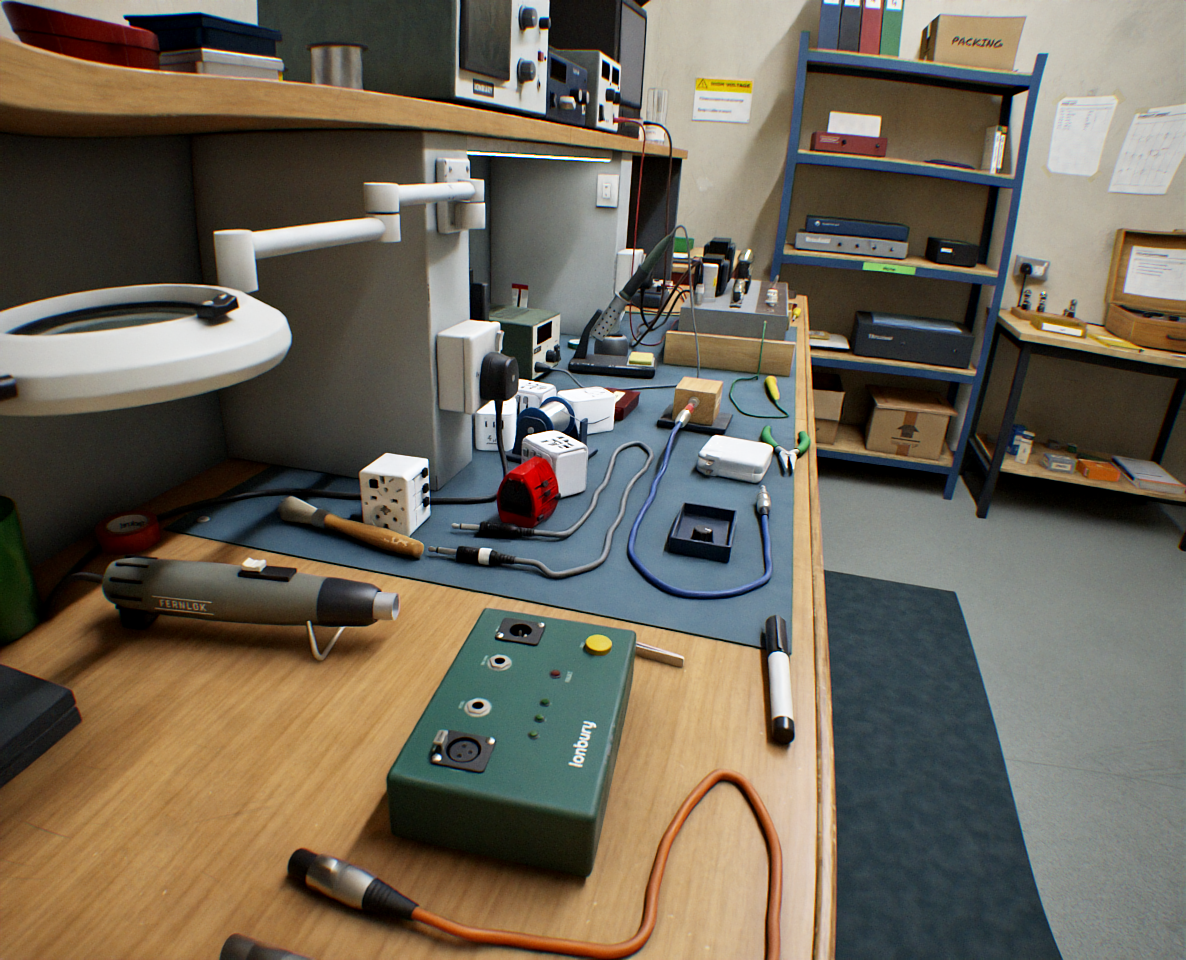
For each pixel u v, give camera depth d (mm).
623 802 443
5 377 265
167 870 376
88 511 705
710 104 3149
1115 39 2637
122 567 554
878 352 3026
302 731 485
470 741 414
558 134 1019
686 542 717
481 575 671
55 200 600
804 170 3156
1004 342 3194
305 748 471
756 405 1195
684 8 3018
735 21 2986
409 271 736
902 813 1556
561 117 1109
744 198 3269
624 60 1532
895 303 3266
